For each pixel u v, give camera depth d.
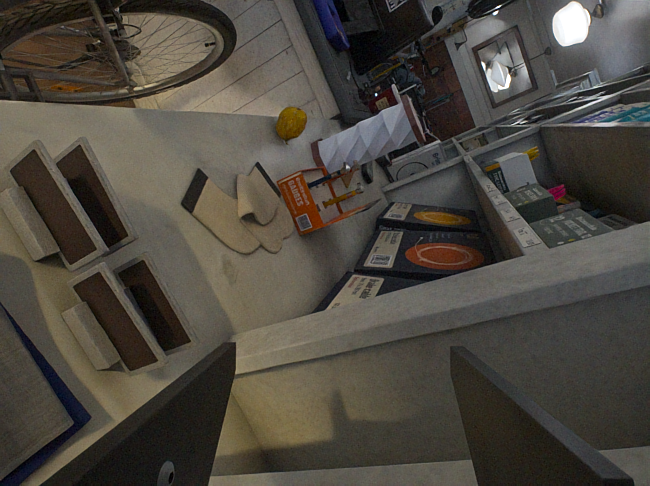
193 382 0.090
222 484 0.205
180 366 0.378
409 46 5.534
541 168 1.356
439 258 0.892
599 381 0.291
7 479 0.228
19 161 0.278
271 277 0.585
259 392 0.414
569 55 4.846
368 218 1.216
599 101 1.223
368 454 0.390
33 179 0.279
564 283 0.256
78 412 0.273
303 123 0.771
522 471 0.074
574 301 0.258
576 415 0.305
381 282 0.746
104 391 0.303
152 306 0.336
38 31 0.767
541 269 0.283
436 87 6.346
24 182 0.283
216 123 0.591
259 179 0.647
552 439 0.063
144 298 0.336
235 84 1.398
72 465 0.054
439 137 6.571
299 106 1.346
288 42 1.290
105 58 1.067
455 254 0.911
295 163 0.825
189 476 0.087
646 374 0.278
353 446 0.394
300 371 0.386
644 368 0.277
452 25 5.427
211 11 0.921
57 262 0.304
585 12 3.545
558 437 0.062
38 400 0.251
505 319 0.300
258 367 0.372
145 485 0.068
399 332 0.309
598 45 3.981
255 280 0.544
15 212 0.276
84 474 0.052
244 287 0.515
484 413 0.093
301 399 0.397
